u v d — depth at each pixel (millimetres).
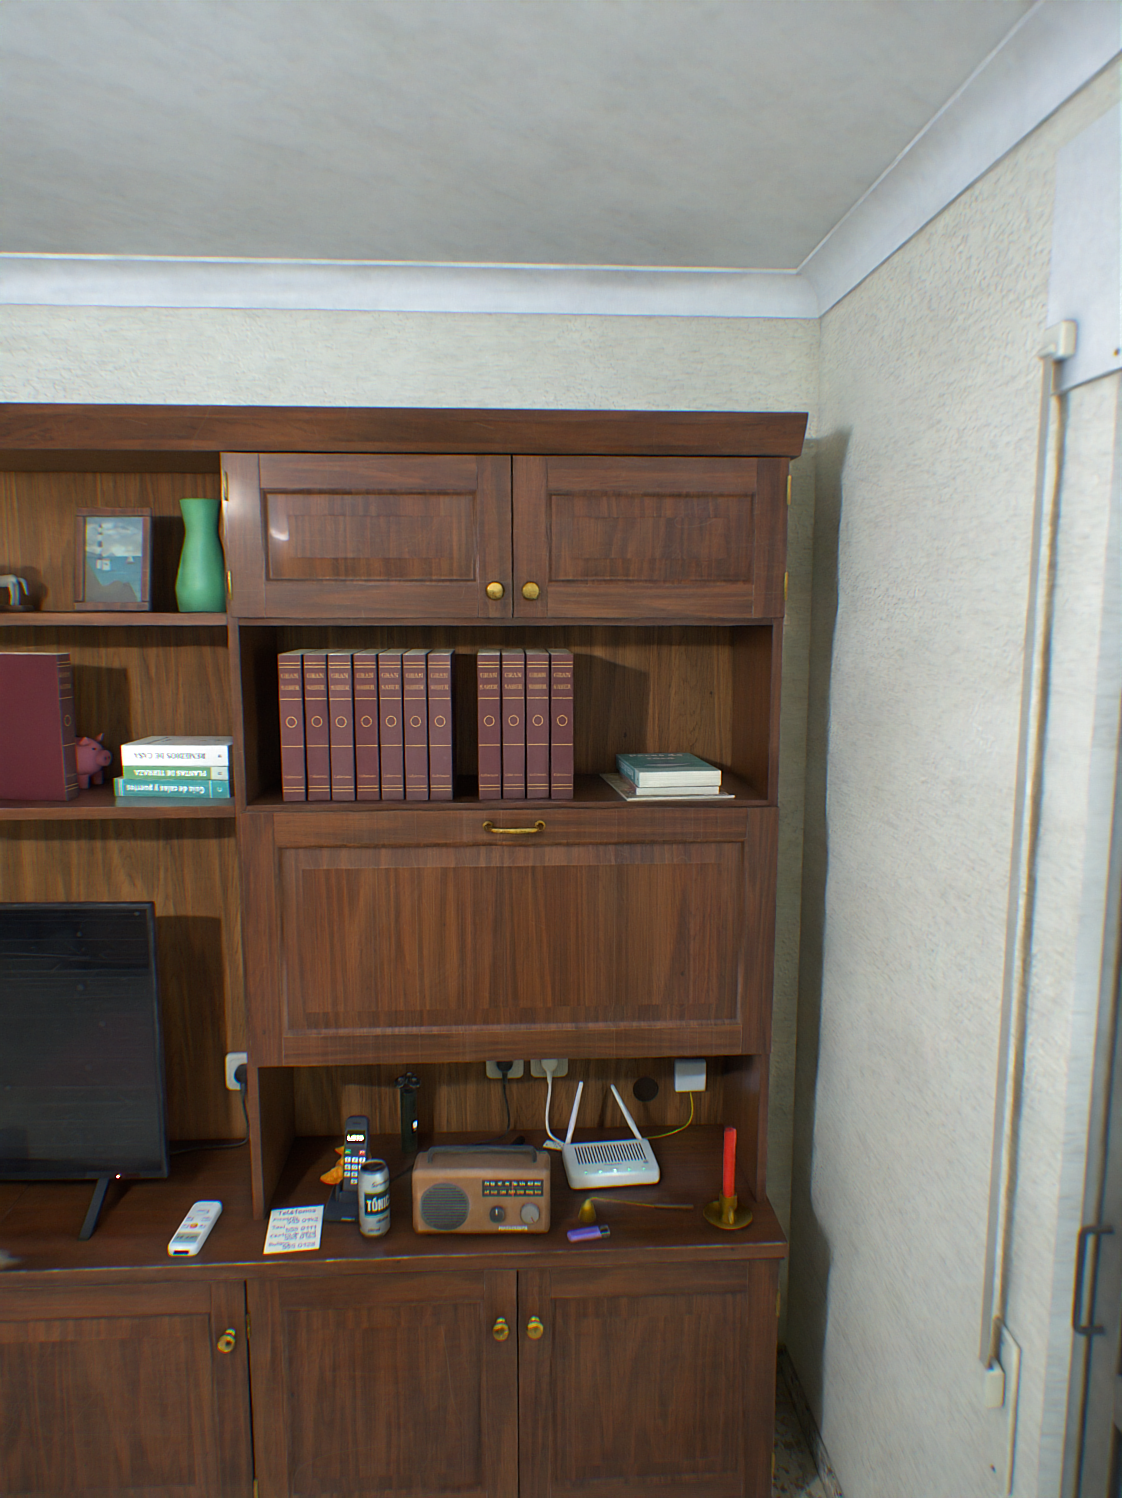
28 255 1989
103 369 2097
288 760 1933
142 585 1985
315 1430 1963
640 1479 2024
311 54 1264
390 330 2121
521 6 1161
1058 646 1256
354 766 1947
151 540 1990
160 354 2100
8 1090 2018
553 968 1968
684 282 2110
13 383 2090
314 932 1929
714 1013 2006
